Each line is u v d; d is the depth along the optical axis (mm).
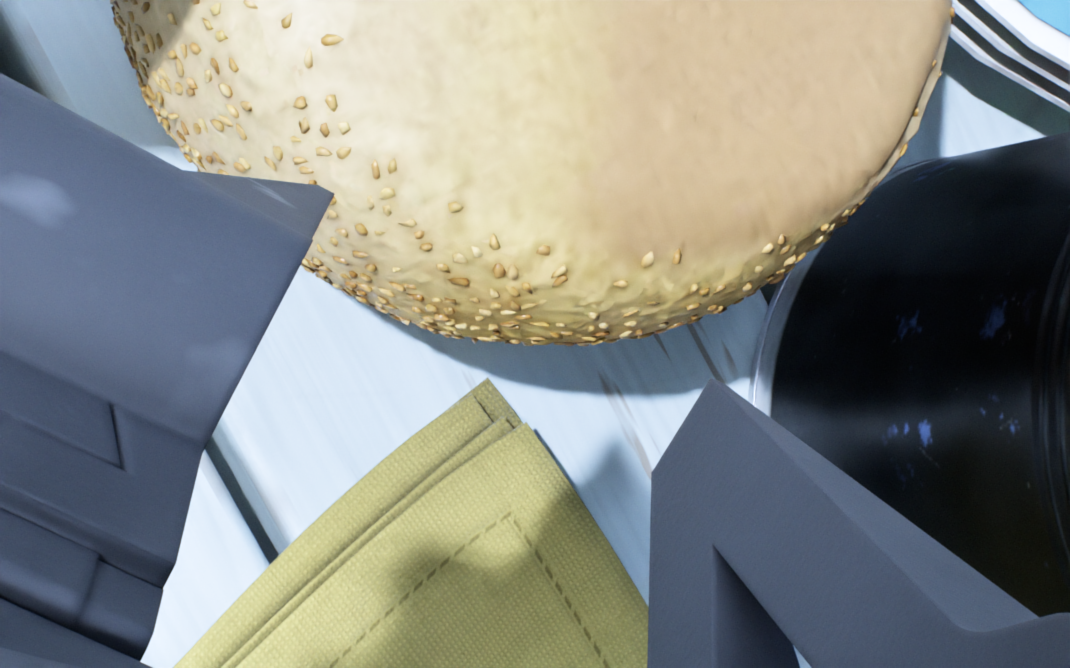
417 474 347
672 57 292
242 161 284
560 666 355
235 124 281
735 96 296
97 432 104
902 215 368
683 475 186
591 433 366
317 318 344
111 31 331
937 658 139
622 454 368
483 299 291
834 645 152
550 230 284
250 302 109
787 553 163
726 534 174
